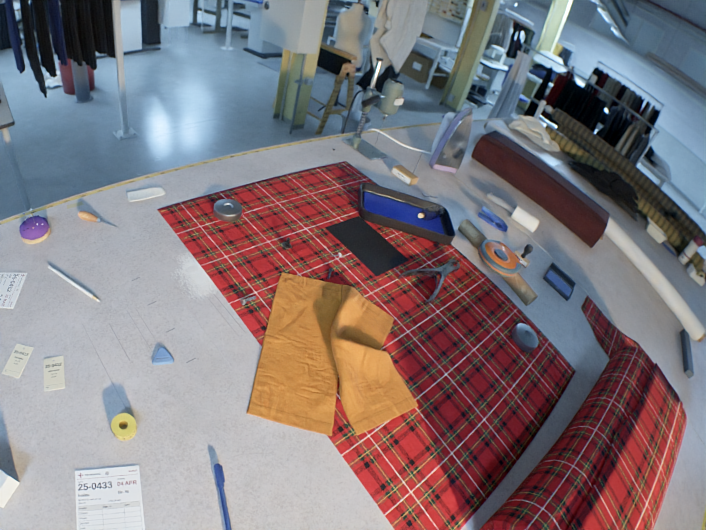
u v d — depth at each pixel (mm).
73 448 590
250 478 574
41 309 766
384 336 754
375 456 596
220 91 3916
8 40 4449
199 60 4747
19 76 4390
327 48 2923
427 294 840
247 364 706
